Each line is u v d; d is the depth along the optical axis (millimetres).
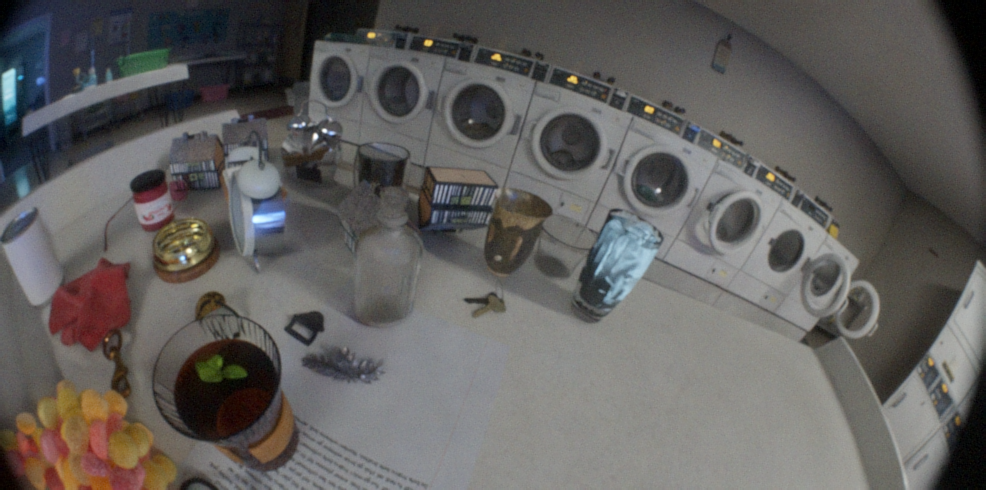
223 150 484
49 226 166
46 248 114
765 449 233
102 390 116
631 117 1759
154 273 248
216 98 3897
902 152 869
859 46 601
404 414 236
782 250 1936
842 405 291
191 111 3222
